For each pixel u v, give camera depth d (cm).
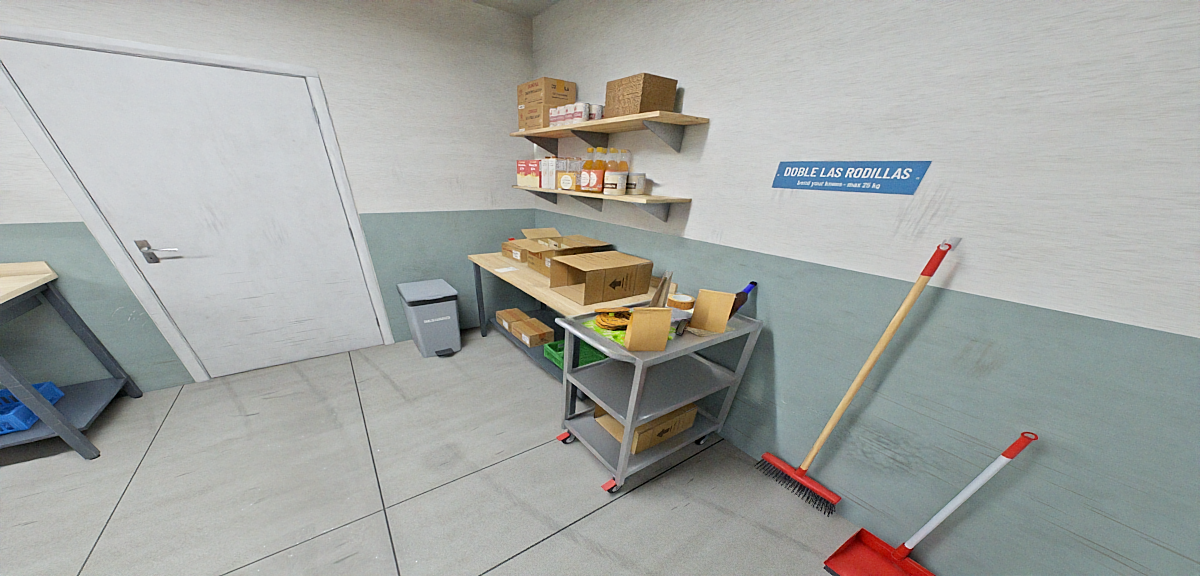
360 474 150.7
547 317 280.8
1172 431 74.6
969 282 93.0
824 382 130.1
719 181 142.5
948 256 94.9
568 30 189.4
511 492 144.4
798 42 109.0
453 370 230.2
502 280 287.0
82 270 165.2
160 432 170.5
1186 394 72.1
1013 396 92.0
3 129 137.2
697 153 147.1
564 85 188.3
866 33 96.2
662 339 113.5
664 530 130.9
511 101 227.2
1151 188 69.3
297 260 207.7
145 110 153.0
